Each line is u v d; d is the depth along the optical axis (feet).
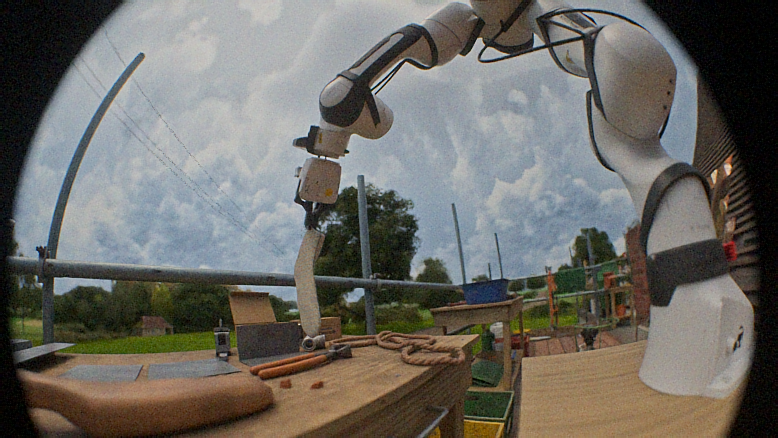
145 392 0.323
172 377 0.787
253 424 0.520
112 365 0.679
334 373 1.116
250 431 0.476
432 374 1.104
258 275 2.346
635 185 0.438
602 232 113.956
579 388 0.605
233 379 0.613
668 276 0.331
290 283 2.686
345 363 1.334
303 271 1.790
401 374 1.027
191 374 0.901
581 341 8.556
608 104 0.400
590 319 12.001
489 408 4.153
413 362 1.170
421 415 1.065
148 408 0.302
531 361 1.092
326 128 1.403
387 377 0.999
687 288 0.253
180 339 96.572
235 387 0.556
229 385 0.548
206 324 156.340
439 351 1.437
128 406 0.256
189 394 0.421
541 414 0.542
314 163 1.519
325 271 87.000
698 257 0.203
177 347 62.267
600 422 0.364
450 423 1.624
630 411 0.323
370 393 0.808
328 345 2.095
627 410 0.336
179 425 0.361
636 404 0.331
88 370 0.453
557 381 0.737
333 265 87.772
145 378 0.685
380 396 0.777
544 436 0.427
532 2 0.414
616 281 9.496
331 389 0.869
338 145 1.487
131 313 96.719
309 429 0.530
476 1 0.589
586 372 0.709
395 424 0.890
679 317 0.279
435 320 5.416
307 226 1.789
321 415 0.621
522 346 7.685
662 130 0.303
